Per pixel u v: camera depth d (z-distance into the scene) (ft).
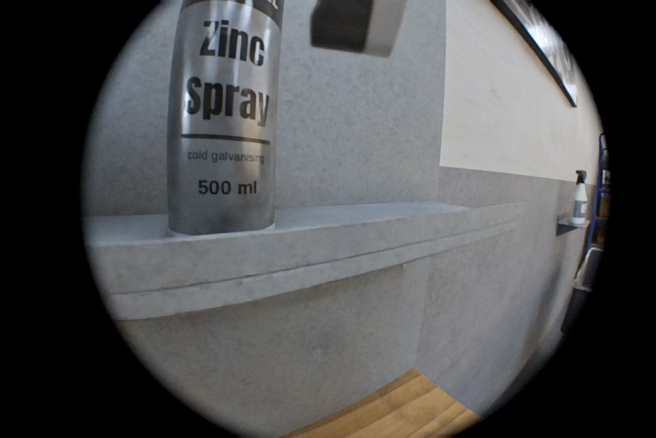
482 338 2.076
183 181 0.368
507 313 2.408
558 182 3.050
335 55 0.819
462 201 1.484
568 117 3.222
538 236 2.693
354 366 1.069
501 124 1.703
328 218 0.661
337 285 0.949
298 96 0.764
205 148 0.363
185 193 0.369
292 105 0.757
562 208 3.446
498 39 1.584
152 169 0.564
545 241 2.968
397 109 1.017
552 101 2.552
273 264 0.308
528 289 2.793
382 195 1.029
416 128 1.100
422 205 1.023
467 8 1.322
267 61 0.410
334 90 0.835
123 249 0.211
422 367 1.507
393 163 1.042
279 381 0.848
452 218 0.537
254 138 0.406
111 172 0.508
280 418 0.869
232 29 0.353
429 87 1.121
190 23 0.340
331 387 1.005
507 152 1.816
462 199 1.481
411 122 1.076
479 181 1.585
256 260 0.295
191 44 0.343
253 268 0.294
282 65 0.721
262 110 0.415
